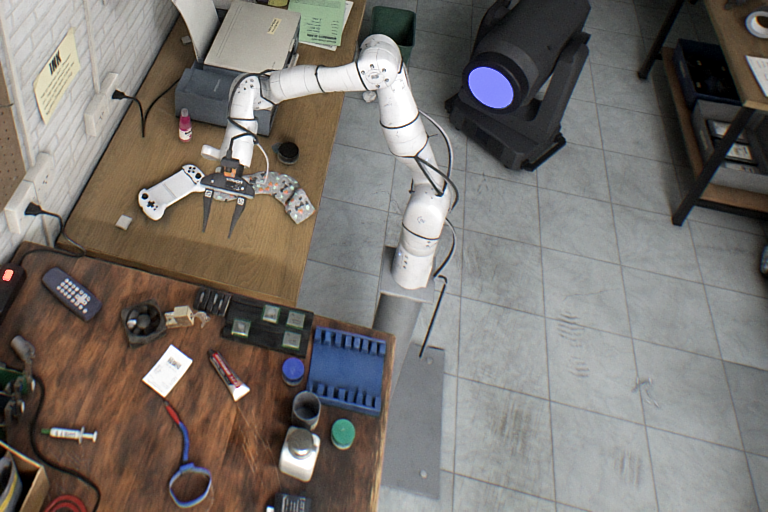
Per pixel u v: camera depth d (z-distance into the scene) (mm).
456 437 2335
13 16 1529
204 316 1556
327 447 1423
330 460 1405
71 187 2018
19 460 1295
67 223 1995
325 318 1630
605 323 2666
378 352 1570
